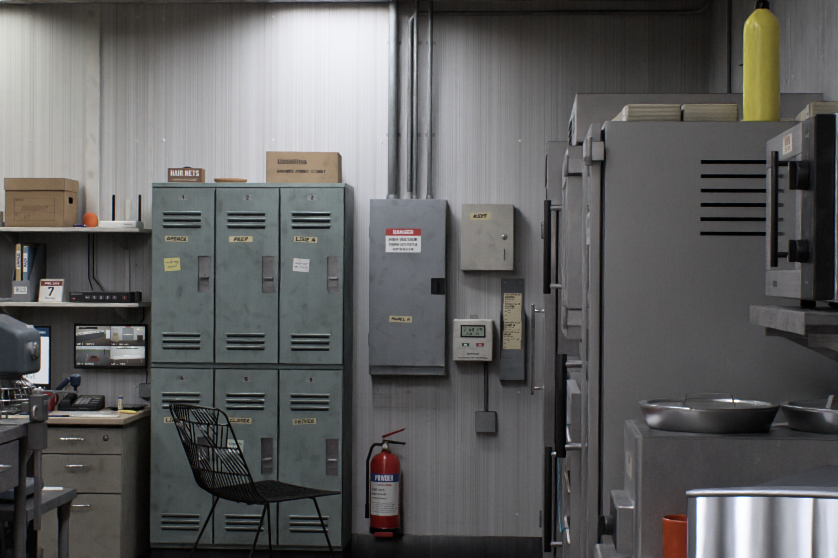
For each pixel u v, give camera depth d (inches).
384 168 310.20
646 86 306.62
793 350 132.02
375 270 305.65
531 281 308.28
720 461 114.52
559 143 275.31
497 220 305.56
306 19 311.21
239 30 312.12
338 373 294.92
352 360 309.66
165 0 310.25
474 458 309.08
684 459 114.70
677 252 132.67
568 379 182.27
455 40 309.22
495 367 308.78
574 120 183.33
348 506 304.48
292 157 297.86
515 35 308.42
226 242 296.32
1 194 315.43
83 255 314.32
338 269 295.40
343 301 310.00
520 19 308.35
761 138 132.18
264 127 311.81
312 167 297.80
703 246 132.52
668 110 136.32
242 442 296.14
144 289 313.49
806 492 66.76
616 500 120.70
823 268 97.95
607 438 133.09
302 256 295.35
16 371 223.77
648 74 306.59
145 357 310.38
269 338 295.79
